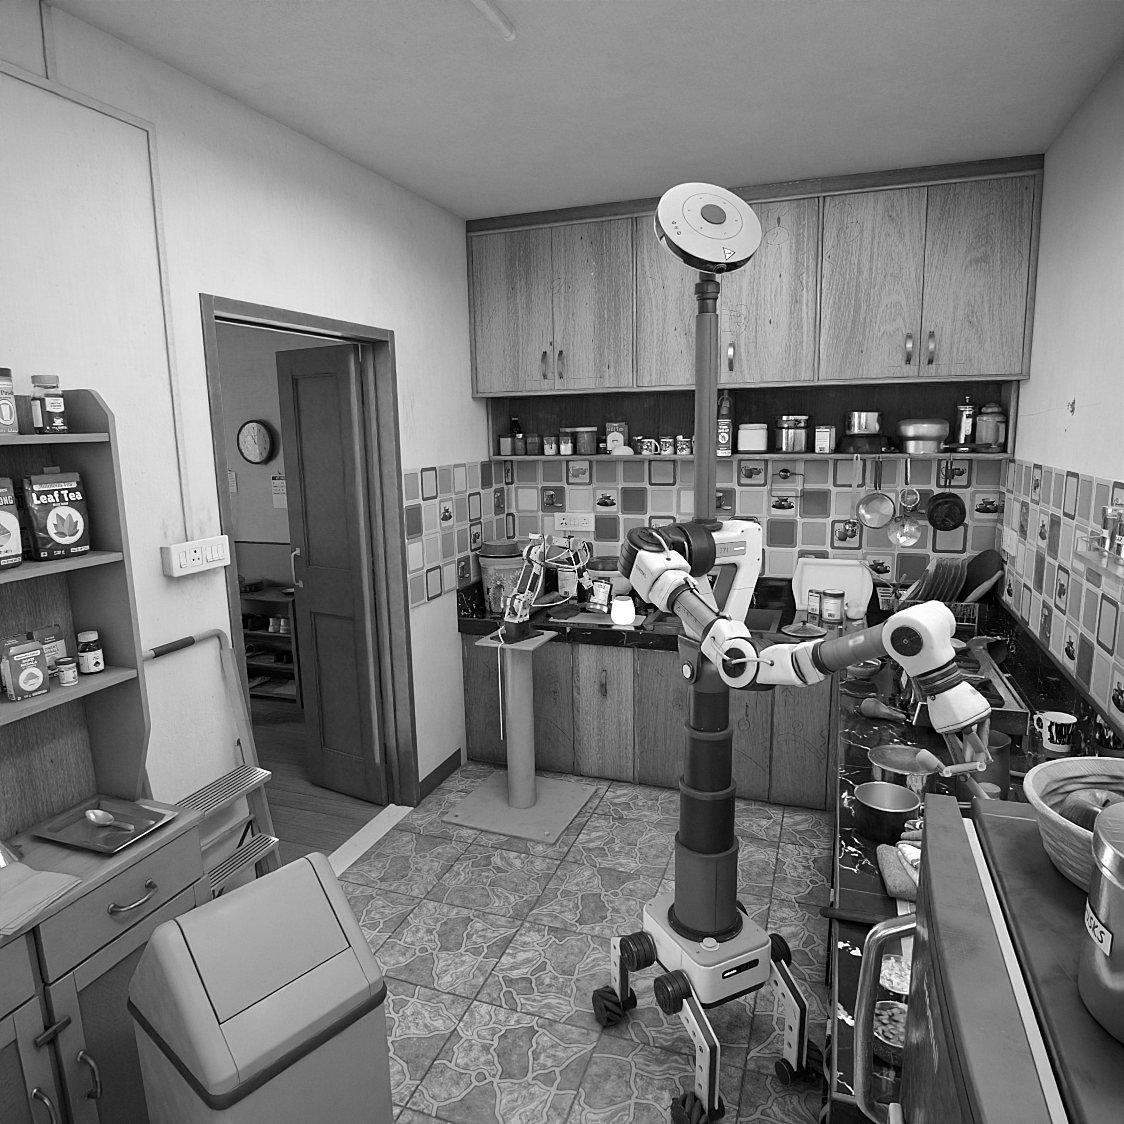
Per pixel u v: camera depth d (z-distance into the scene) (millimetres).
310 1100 1364
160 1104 1424
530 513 4282
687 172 3048
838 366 3239
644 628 3514
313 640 3538
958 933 615
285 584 4972
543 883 2870
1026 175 2885
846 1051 1118
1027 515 2930
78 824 1761
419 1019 2209
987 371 3050
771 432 3765
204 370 2216
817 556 3791
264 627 4859
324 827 3309
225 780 2252
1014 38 1979
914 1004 756
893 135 2671
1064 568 2423
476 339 3786
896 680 2732
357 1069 1440
